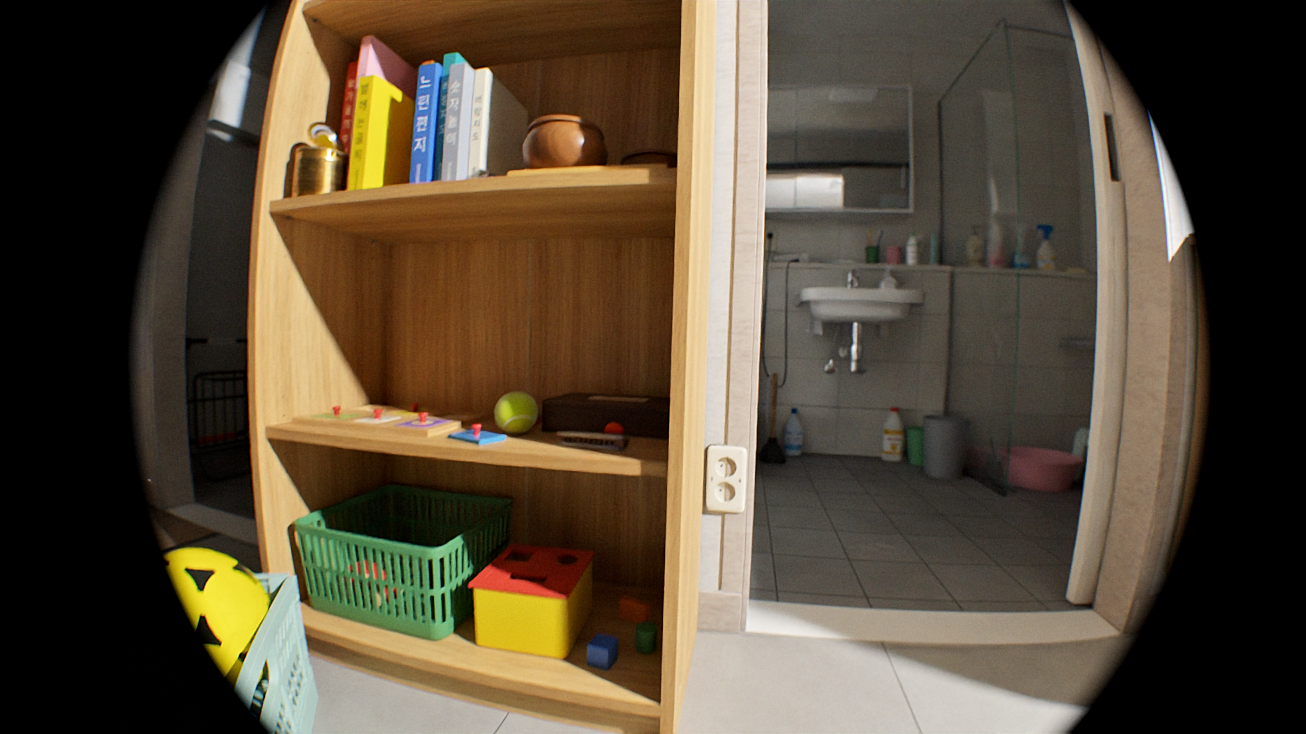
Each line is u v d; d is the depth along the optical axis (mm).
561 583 688
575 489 902
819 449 2462
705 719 645
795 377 2468
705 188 707
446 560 679
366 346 903
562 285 890
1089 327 2206
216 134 1525
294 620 562
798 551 1248
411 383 952
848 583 1068
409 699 639
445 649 662
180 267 1217
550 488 910
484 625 672
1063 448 2251
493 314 915
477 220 756
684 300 551
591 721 616
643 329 867
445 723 601
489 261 912
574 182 581
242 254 1734
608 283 875
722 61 843
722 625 873
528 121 888
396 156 752
